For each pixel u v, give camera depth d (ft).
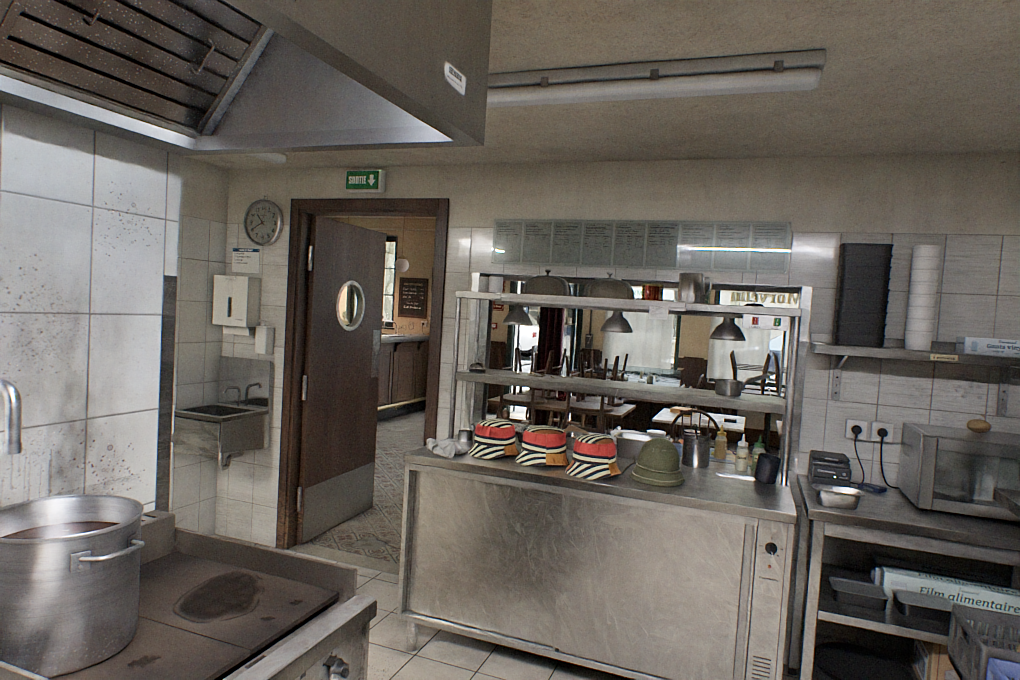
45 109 4.395
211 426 11.925
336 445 14.278
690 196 10.172
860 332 8.761
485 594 9.122
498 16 5.570
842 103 7.202
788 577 7.640
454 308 11.647
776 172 9.728
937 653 7.863
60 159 4.701
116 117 4.726
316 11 2.859
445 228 11.622
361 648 4.914
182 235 12.393
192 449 12.099
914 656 8.624
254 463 13.315
